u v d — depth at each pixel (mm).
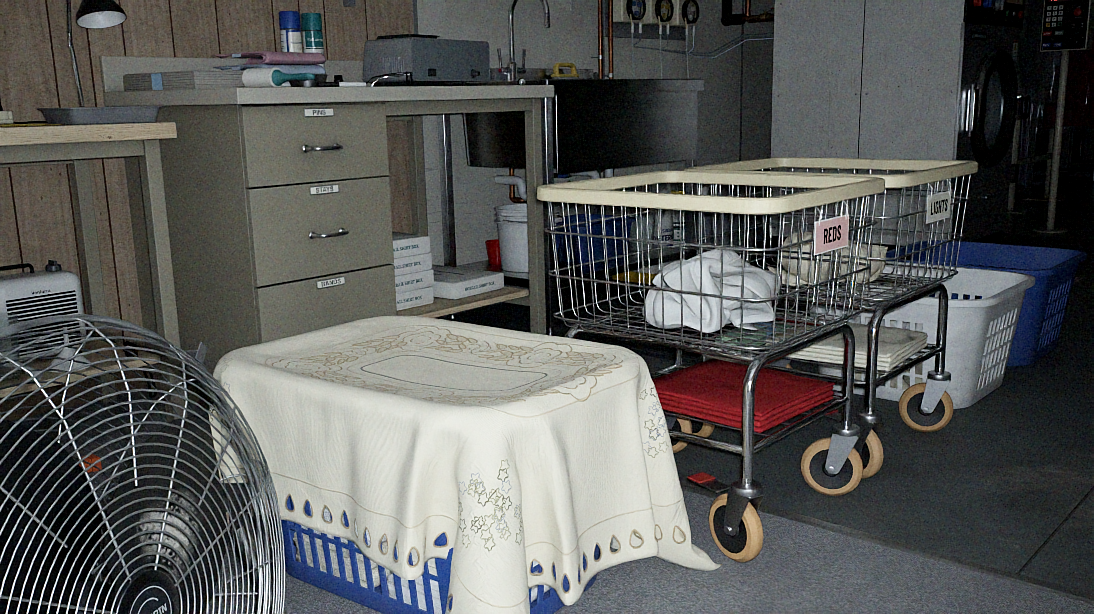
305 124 2639
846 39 4546
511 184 3944
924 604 1684
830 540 1929
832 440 2099
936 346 2473
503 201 4181
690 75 5105
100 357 2648
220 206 2634
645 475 1663
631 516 1659
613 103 3709
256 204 2557
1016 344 3068
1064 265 3042
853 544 1910
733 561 1851
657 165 4982
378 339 1971
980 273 2994
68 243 2860
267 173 2571
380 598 1681
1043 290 3012
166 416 2689
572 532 1513
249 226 2565
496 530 1415
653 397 1743
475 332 1947
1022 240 5609
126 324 1081
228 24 3151
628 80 3751
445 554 1545
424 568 1587
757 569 1818
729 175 2203
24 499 963
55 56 2775
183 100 2606
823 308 2836
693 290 1872
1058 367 3076
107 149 2453
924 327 2658
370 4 3551
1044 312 3066
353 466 1558
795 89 4747
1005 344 2825
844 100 4600
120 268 2982
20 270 2772
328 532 1640
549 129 3483
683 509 1788
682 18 4819
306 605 1727
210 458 1105
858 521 2011
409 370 1780
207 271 2733
